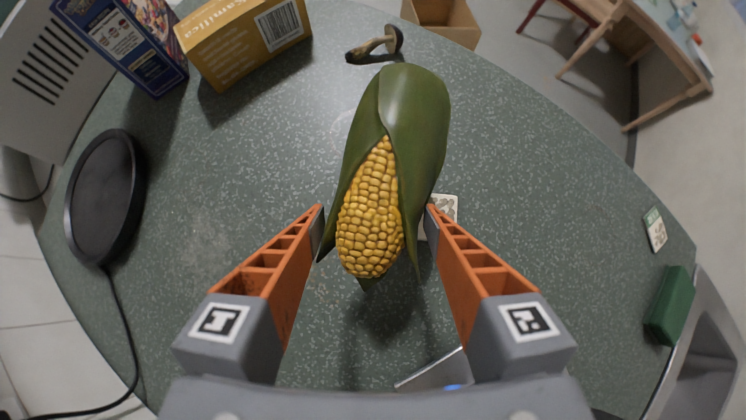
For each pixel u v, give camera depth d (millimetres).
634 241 247
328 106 258
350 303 229
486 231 243
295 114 256
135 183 219
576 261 241
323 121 255
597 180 257
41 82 164
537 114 266
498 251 240
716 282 436
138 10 150
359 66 267
